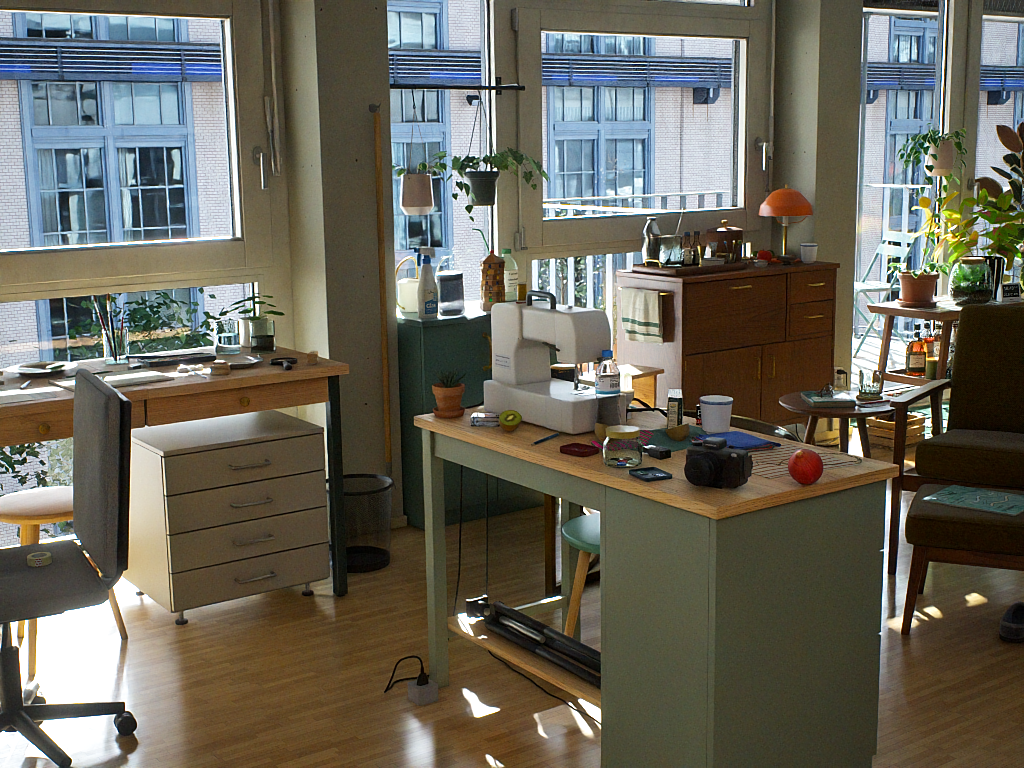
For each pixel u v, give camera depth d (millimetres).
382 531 4709
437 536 3497
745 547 2643
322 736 3295
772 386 5896
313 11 4586
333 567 4301
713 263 5720
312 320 4874
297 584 4254
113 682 3650
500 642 3411
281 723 3373
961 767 3078
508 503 5234
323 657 3802
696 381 5626
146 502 4080
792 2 6109
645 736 2848
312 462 4200
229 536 4071
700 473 2651
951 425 4756
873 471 2819
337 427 4207
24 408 3611
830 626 2828
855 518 2825
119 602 4290
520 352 3403
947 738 3226
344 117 4702
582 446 3051
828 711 2864
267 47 4786
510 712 3415
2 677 3160
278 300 4952
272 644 3907
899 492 4389
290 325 4995
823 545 2778
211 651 3861
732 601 2643
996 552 3758
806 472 2678
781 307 5858
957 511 3846
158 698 3539
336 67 4657
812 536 2754
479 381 5032
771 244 6394
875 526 2867
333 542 4279
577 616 3817
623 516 2819
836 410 4519
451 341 4934
